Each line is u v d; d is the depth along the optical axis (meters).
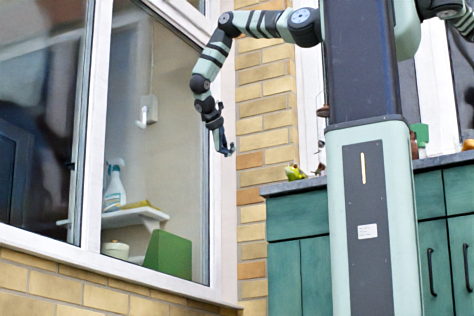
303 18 2.339
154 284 2.489
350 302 1.819
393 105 1.952
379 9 2.045
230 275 3.063
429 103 2.912
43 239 2.203
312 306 2.378
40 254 2.055
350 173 1.920
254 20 2.467
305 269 2.426
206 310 2.805
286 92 3.196
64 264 2.170
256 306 2.969
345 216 1.894
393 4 2.158
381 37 2.017
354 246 1.858
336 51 2.062
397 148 1.893
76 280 2.206
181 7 3.135
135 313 2.420
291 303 2.414
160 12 3.039
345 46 2.054
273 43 3.297
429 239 2.264
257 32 2.474
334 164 1.949
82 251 2.349
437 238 2.253
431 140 2.865
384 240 1.830
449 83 2.919
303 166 3.110
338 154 1.952
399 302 1.770
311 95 3.171
